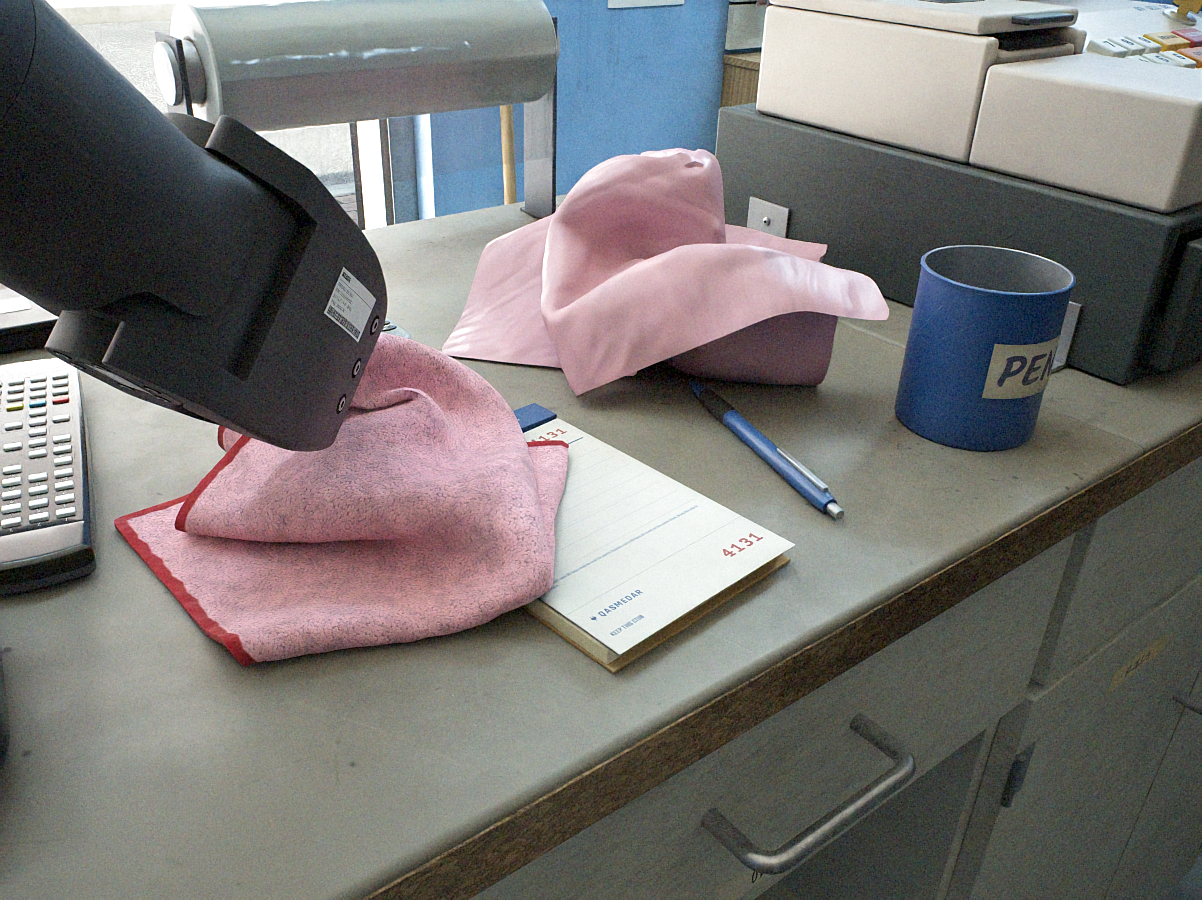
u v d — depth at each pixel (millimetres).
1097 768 803
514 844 322
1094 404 573
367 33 657
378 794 317
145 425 518
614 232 594
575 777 330
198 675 360
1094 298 590
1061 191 592
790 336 558
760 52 2392
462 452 452
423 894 304
